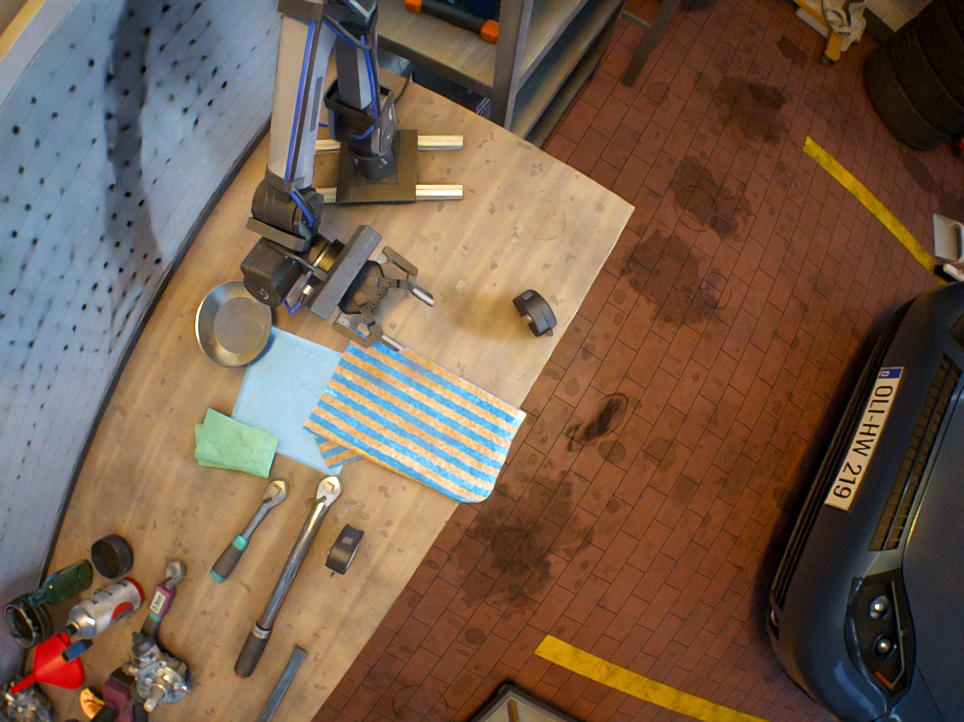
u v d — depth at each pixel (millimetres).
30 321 490
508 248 777
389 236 776
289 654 724
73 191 464
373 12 443
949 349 1038
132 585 702
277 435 751
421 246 775
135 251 643
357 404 752
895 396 1145
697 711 1577
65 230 484
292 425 752
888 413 1143
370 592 736
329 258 578
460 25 777
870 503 1063
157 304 762
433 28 784
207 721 706
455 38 783
